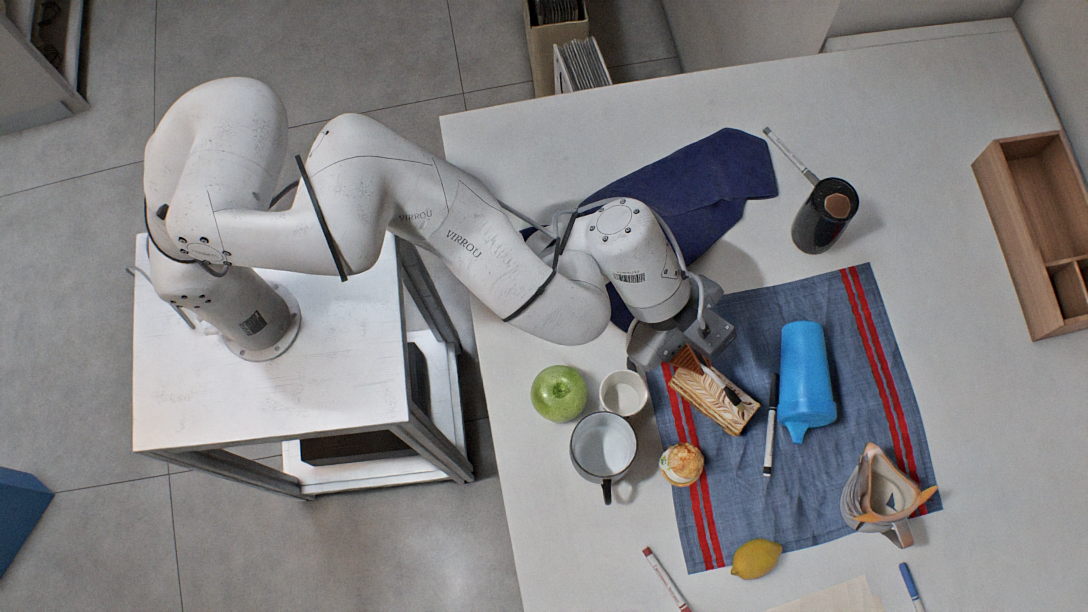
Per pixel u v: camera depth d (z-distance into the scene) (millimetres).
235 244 715
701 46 2101
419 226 783
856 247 1219
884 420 1143
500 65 2382
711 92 1300
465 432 2080
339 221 702
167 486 2055
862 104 1289
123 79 2415
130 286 2216
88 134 2363
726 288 1206
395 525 2017
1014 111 1282
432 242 802
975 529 1095
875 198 1242
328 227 700
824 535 1100
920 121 1279
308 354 1256
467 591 1968
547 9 2029
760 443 1139
